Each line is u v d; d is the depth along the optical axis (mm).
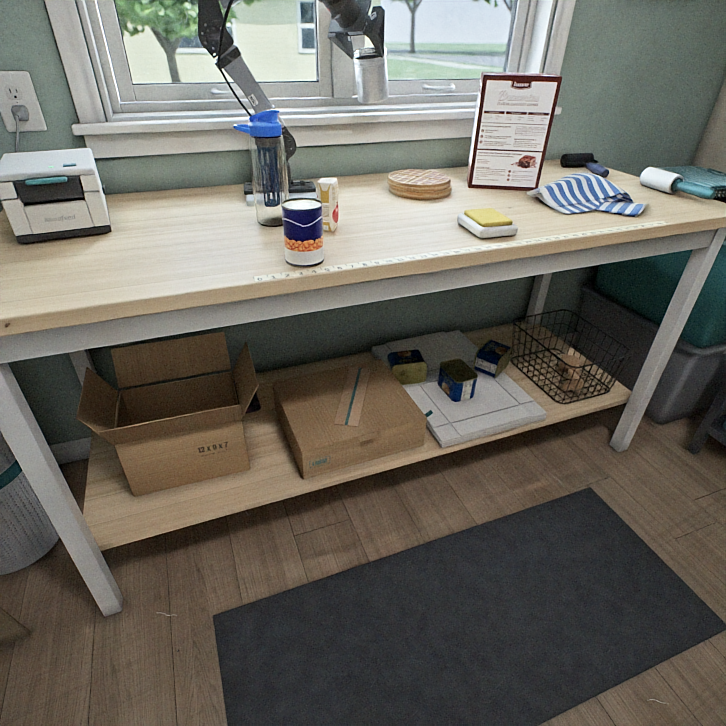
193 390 1429
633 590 1321
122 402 1349
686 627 1240
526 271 1127
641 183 1437
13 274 868
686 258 1637
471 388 1578
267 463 1395
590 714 1083
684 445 1800
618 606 1283
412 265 955
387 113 1407
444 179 1327
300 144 1387
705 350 1670
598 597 1303
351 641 1199
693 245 1291
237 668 1145
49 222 980
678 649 1195
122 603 1275
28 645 1185
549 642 1204
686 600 1300
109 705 1083
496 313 2052
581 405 1635
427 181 1301
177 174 1327
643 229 1134
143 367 1370
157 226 1088
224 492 1305
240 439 1299
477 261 1008
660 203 1299
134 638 1202
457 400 1585
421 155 1550
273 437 1484
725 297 1554
